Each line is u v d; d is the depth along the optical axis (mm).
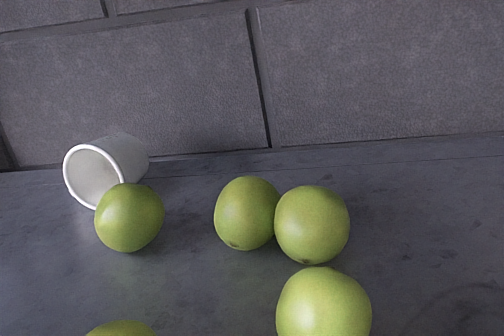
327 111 690
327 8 628
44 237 616
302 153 687
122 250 537
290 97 690
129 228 521
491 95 643
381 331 409
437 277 449
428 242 491
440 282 443
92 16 685
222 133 733
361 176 613
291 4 633
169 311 470
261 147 733
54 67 730
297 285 368
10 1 695
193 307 469
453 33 617
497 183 554
